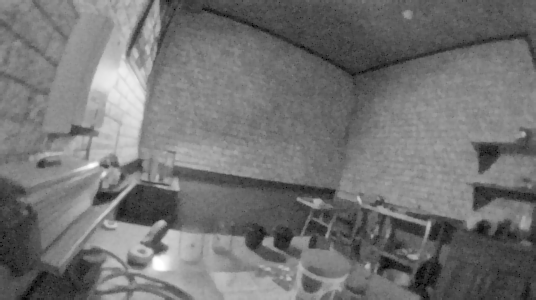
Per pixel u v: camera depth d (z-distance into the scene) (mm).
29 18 135
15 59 144
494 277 557
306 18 1754
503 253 560
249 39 2028
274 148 2215
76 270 328
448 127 1398
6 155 175
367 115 2377
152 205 1230
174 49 1727
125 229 660
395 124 1979
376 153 2173
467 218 1011
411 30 1404
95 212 315
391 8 1253
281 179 2271
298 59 2286
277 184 2230
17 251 83
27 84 203
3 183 97
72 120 318
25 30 140
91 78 329
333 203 2443
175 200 1295
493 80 944
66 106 308
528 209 583
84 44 309
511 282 421
